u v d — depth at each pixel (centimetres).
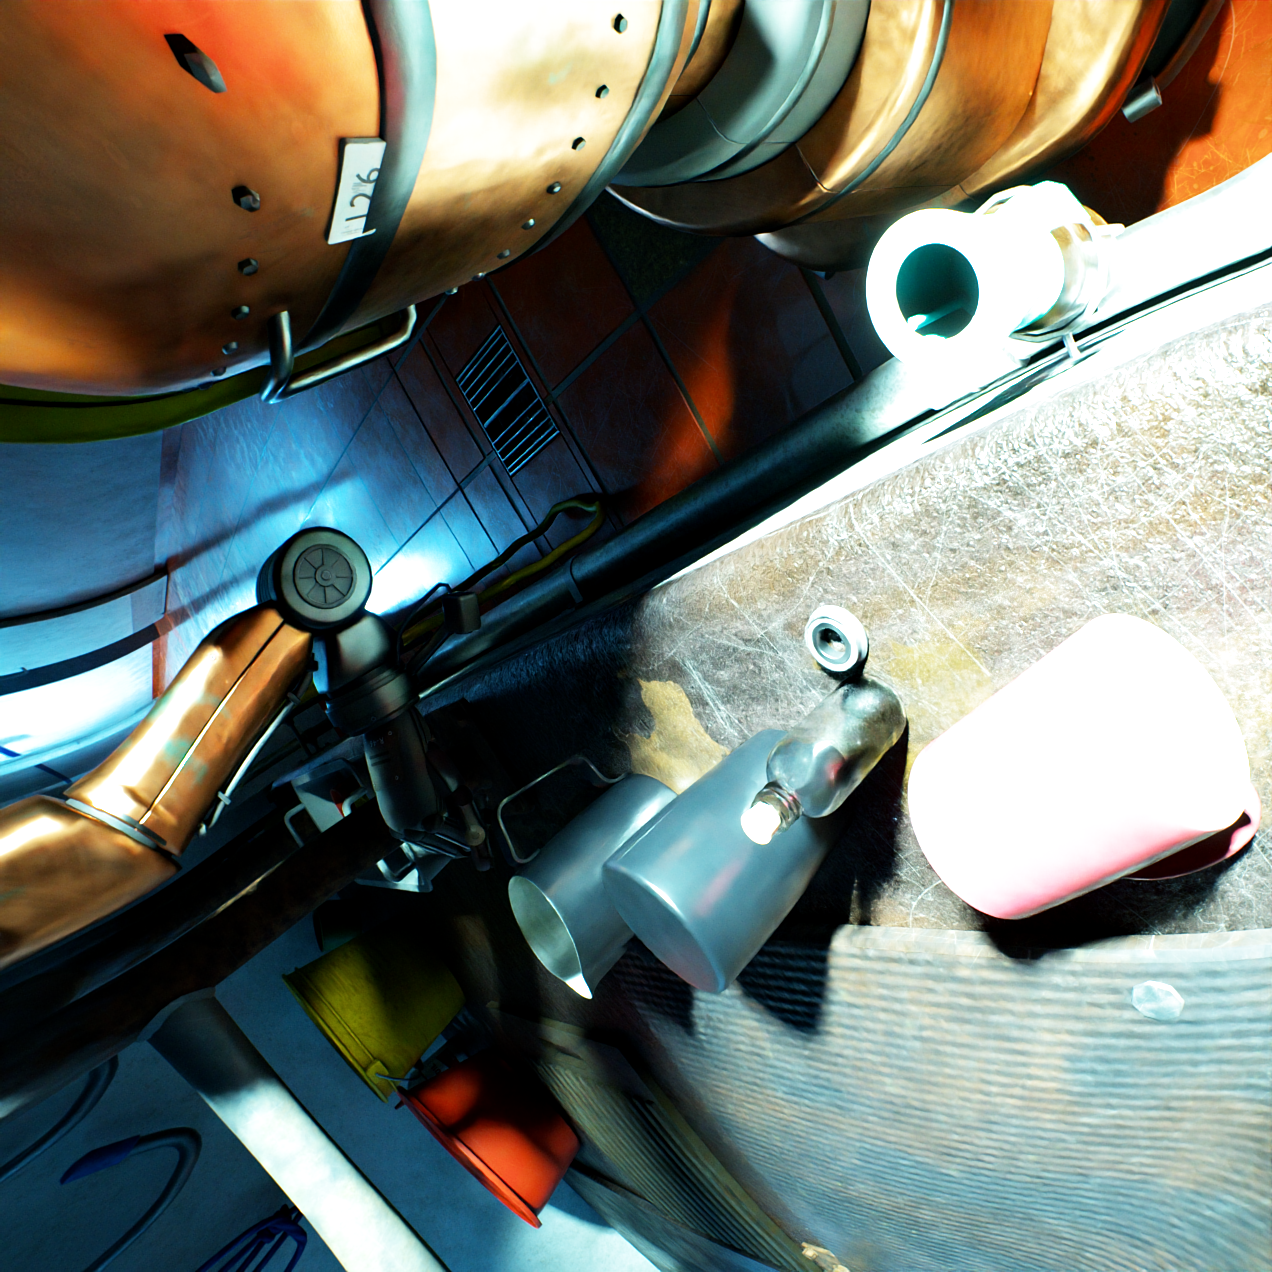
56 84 19.4
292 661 47.6
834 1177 68.1
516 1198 114.5
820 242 80.4
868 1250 75.6
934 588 33.7
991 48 50.7
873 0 43.8
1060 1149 45.4
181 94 19.9
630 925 42.8
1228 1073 34.1
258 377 145.1
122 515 367.3
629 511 159.2
